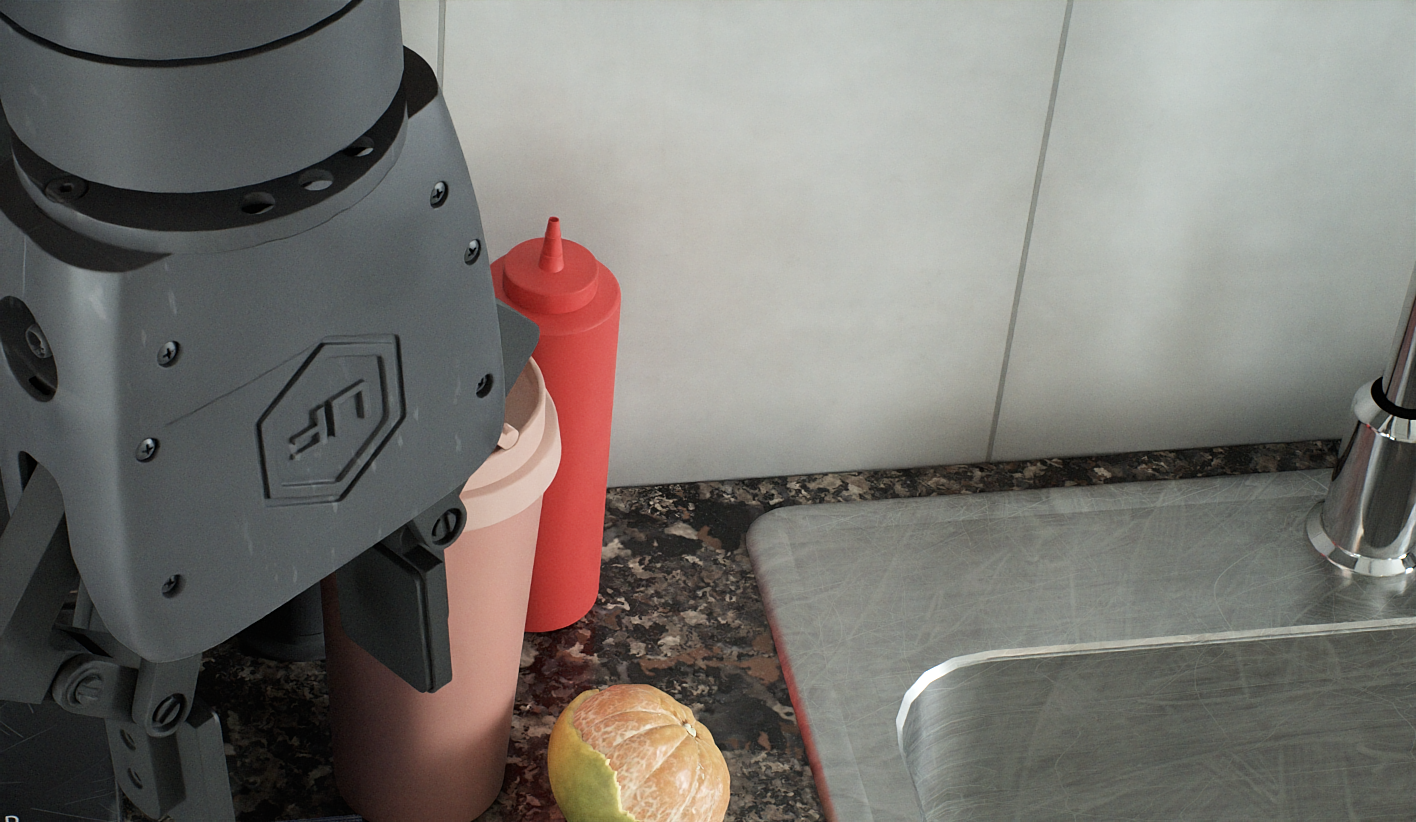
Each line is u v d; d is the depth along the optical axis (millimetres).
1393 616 1334
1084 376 1373
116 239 573
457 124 1225
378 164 585
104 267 569
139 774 673
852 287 1316
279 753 1228
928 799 1330
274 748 1230
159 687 646
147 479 594
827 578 1325
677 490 1364
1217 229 1333
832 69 1241
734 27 1220
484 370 654
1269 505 1382
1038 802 1354
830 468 1381
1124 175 1304
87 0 538
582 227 1269
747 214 1280
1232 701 1340
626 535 1339
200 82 547
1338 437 1427
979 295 1332
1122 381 1379
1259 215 1332
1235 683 1334
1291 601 1336
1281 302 1367
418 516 684
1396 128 1315
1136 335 1363
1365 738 1369
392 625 711
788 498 1365
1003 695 1312
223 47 544
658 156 1253
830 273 1309
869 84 1250
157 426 589
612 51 1216
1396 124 1314
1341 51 1283
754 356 1330
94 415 585
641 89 1231
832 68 1241
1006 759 1335
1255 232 1338
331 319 607
